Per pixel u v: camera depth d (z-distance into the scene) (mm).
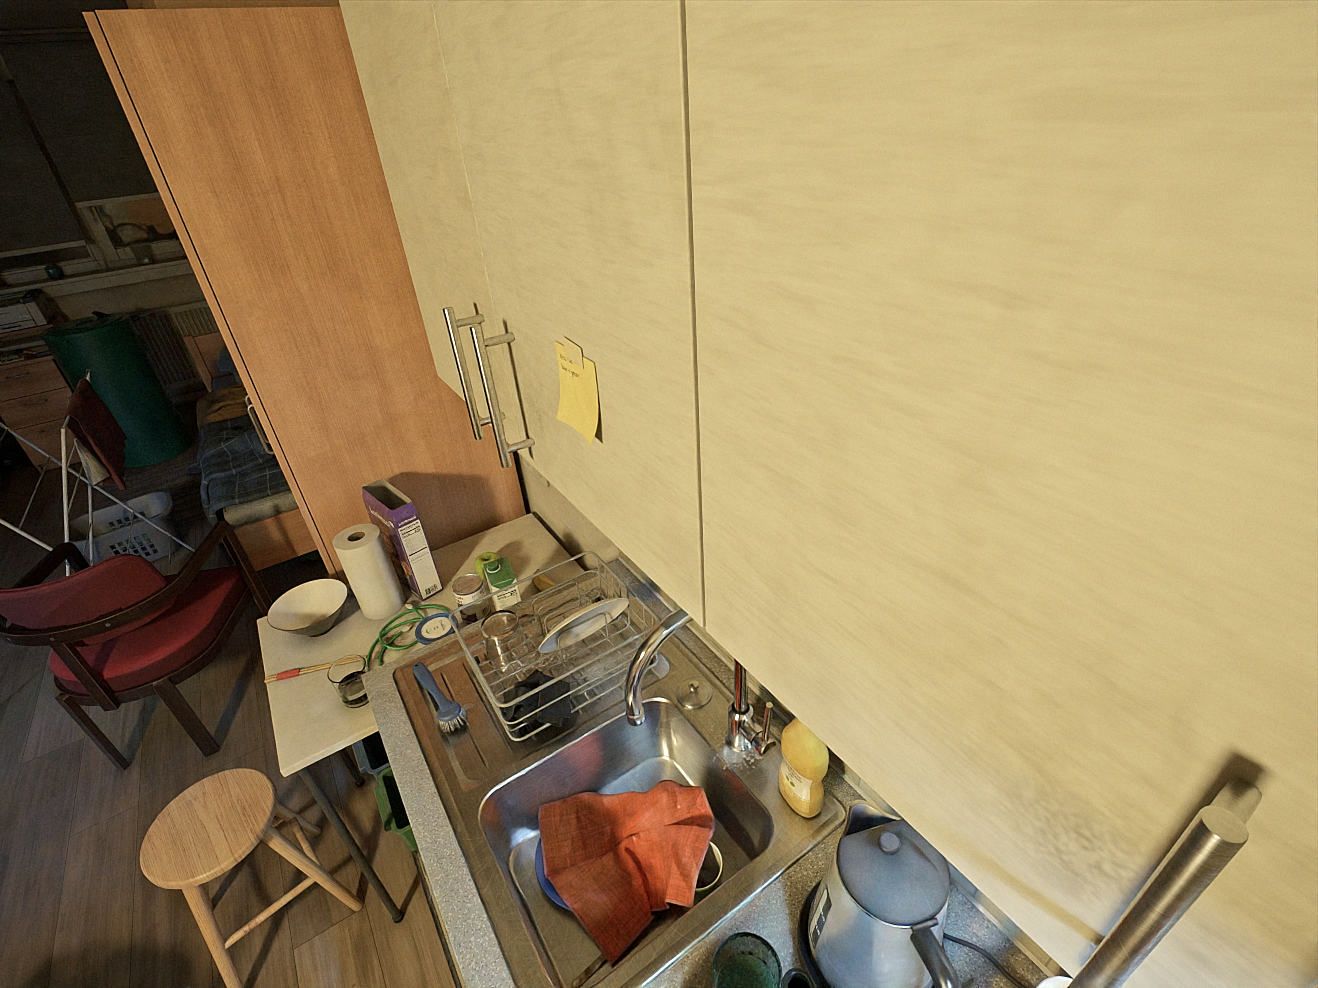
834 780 983
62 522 3530
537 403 677
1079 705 249
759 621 440
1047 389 216
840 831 914
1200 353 176
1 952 1639
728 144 303
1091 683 241
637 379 466
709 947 798
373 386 1602
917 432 269
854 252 264
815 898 763
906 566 303
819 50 244
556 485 721
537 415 691
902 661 329
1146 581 210
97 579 1747
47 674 2516
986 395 236
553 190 473
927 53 210
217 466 2736
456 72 550
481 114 536
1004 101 196
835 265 275
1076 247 193
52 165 4117
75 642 1842
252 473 2695
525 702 1076
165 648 1972
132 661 1926
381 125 817
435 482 1812
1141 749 232
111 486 3858
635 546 584
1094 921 279
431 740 1087
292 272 1398
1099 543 220
